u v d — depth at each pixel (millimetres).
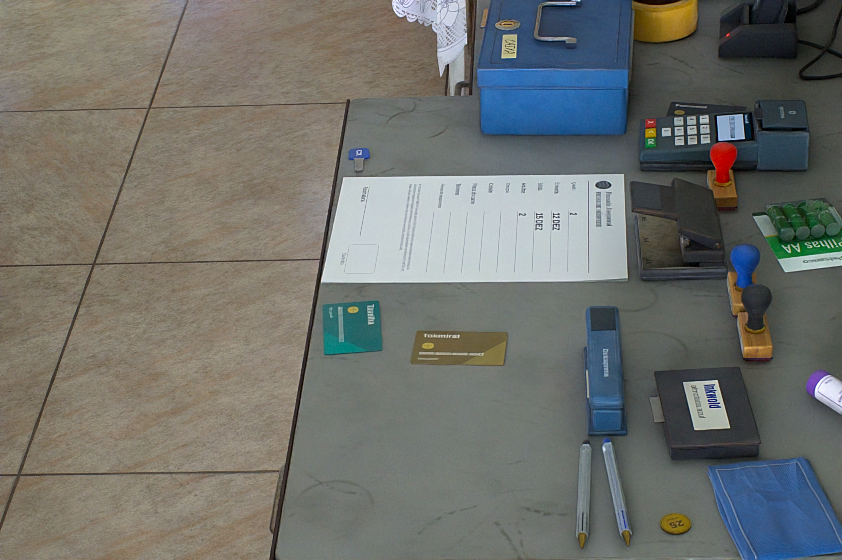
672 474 1605
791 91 2181
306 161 3695
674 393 1674
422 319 1823
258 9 4309
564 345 1774
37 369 3142
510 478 1612
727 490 1574
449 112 2180
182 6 4344
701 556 1516
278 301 3279
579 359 1754
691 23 2308
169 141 3794
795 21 2305
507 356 1764
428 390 1725
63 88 4019
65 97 3983
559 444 1648
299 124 3827
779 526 1532
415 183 2044
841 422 1654
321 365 1767
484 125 2122
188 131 3826
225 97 3945
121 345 3189
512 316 1819
